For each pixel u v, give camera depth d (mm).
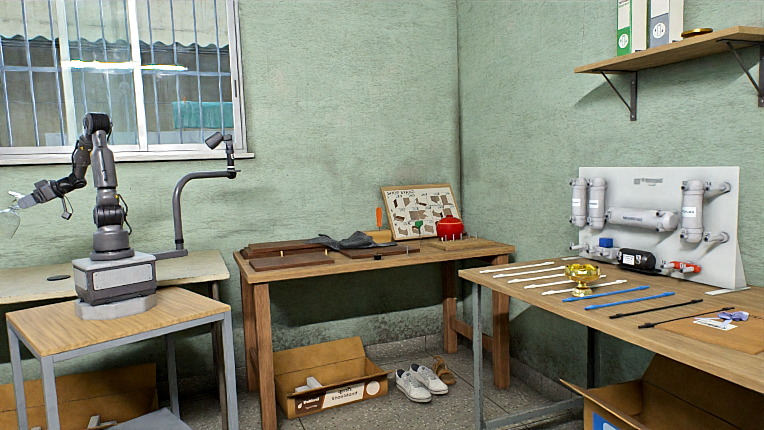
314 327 2883
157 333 1521
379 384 2560
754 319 1209
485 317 2986
